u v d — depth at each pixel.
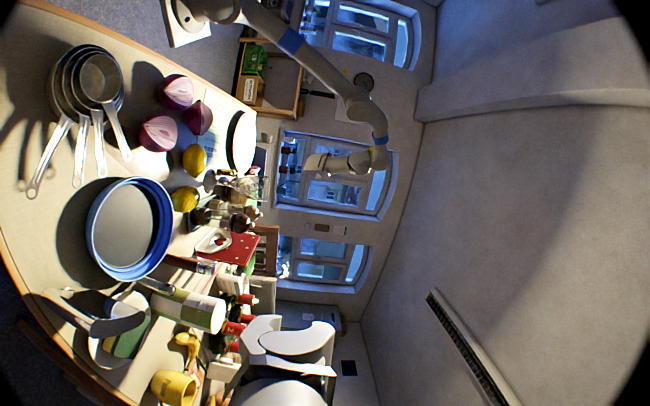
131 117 0.192
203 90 0.364
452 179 1.628
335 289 3.127
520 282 0.751
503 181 1.020
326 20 1.913
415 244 2.143
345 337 2.953
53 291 0.071
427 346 1.432
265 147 2.135
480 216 1.225
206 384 0.454
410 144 2.278
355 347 2.747
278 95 2.055
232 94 1.775
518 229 0.853
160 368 0.251
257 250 2.527
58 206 0.098
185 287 0.394
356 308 3.210
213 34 1.077
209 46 1.098
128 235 0.216
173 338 0.324
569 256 0.459
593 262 0.306
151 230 0.275
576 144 0.439
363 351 2.669
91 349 0.103
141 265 0.241
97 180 0.154
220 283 0.602
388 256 2.807
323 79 0.333
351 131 2.221
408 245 2.299
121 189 0.198
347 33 1.970
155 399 0.200
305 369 0.088
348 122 2.184
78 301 0.091
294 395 0.064
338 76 0.330
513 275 0.819
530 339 0.534
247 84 1.696
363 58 1.917
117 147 0.179
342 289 3.149
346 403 1.757
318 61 0.300
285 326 2.533
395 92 2.059
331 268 3.123
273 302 1.337
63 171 0.101
